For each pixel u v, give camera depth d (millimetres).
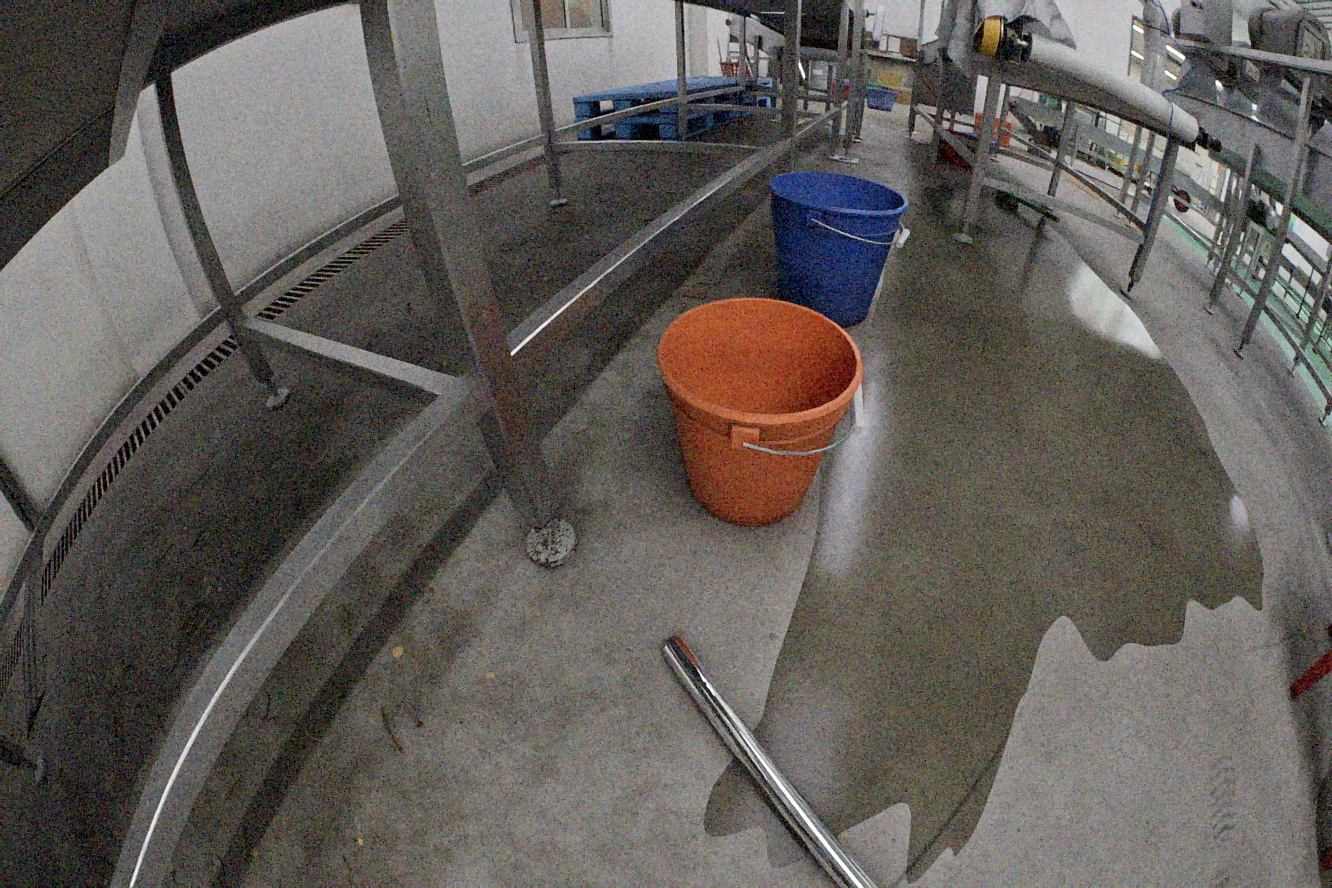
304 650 470
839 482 652
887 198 868
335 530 273
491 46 2398
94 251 620
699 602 534
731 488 545
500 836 352
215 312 640
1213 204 2474
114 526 582
